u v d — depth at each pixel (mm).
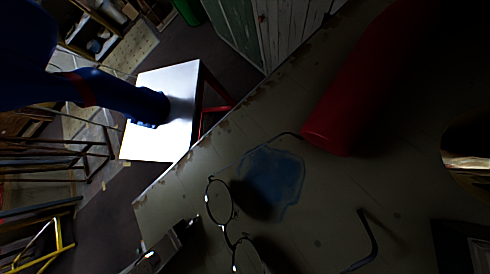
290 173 156
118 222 1331
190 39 1587
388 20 114
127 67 1908
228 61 1321
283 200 153
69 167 1519
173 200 201
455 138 113
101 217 1424
